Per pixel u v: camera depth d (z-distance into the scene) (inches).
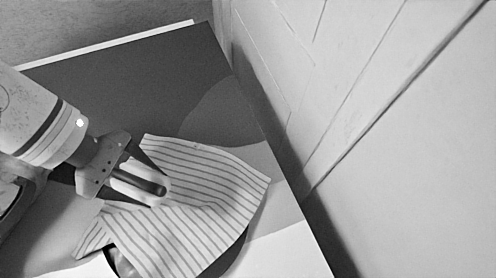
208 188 26.30
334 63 20.02
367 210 22.27
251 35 36.93
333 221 29.96
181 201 25.96
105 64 33.85
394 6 13.50
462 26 10.73
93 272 23.41
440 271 16.47
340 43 18.57
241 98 31.63
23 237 24.66
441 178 14.12
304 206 38.30
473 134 11.74
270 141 45.06
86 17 45.52
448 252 15.35
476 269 13.91
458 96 11.82
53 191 26.58
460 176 13.02
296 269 23.59
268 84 36.39
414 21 12.01
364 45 16.42
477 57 10.58
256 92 43.38
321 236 35.53
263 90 39.43
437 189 14.61
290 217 25.57
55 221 25.31
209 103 31.30
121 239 23.15
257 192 26.11
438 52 12.03
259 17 31.28
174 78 32.90
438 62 12.18
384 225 20.62
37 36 45.25
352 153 21.59
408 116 14.86
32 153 13.61
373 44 15.69
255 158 28.25
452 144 12.87
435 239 15.98
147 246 22.76
